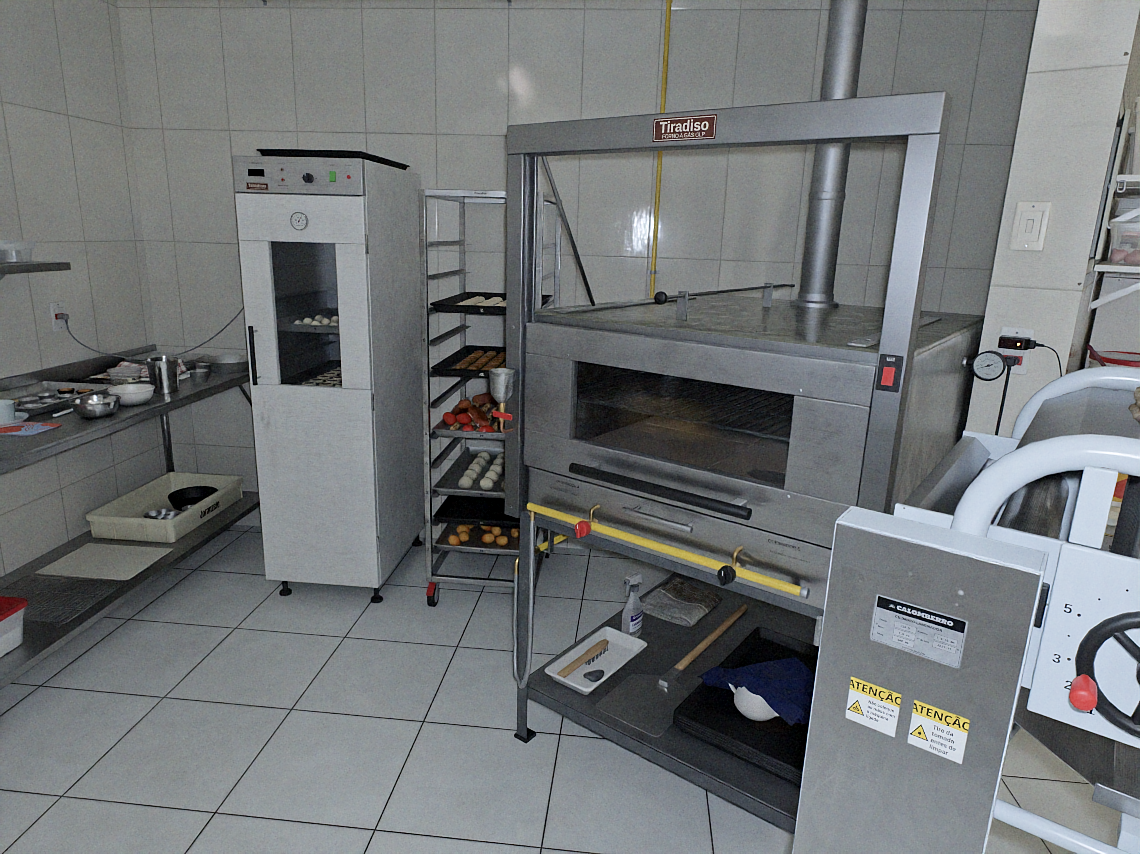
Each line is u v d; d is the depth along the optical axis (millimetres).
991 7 2963
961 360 1878
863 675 917
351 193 2649
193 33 3299
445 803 2050
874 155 3141
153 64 3351
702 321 1845
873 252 3239
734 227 3272
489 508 3208
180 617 2967
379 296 2870
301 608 3065
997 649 817
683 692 2245
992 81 3027
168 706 2422
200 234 3526
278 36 3266
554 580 3380
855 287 3283
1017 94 3030
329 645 2802
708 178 3232
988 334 1939
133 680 2553
